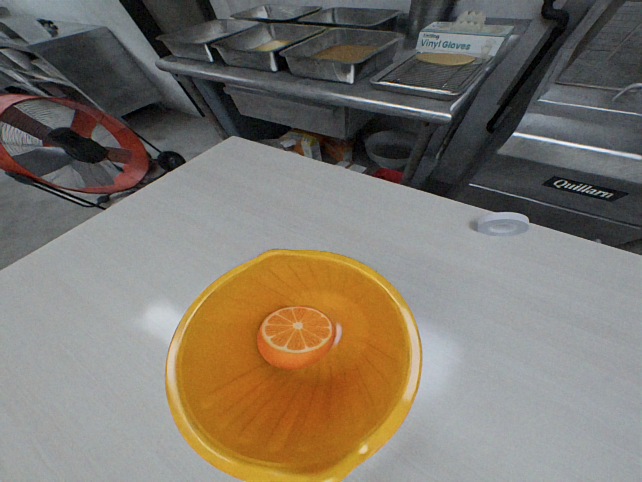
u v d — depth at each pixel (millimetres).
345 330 328
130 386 304
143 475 253
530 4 703
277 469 135
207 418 158
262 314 299
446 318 333
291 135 1400
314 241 425
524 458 245
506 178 499
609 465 239
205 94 1104
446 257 391
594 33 458
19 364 327
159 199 515
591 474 236
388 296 194
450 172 1436
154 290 384
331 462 133
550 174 446
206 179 547
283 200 492
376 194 487
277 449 150
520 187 503
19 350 339
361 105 576
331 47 712
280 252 211
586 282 353
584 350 300
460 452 250
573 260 375
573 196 464
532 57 804
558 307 333
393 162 1159
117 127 1416
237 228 453
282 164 565
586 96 468
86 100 2189
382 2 859
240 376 219
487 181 529
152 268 409
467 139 1189
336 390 230
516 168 467
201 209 489
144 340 337
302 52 647
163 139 2049
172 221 473
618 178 376
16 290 398
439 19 706
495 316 331
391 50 639
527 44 783
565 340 308
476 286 358
